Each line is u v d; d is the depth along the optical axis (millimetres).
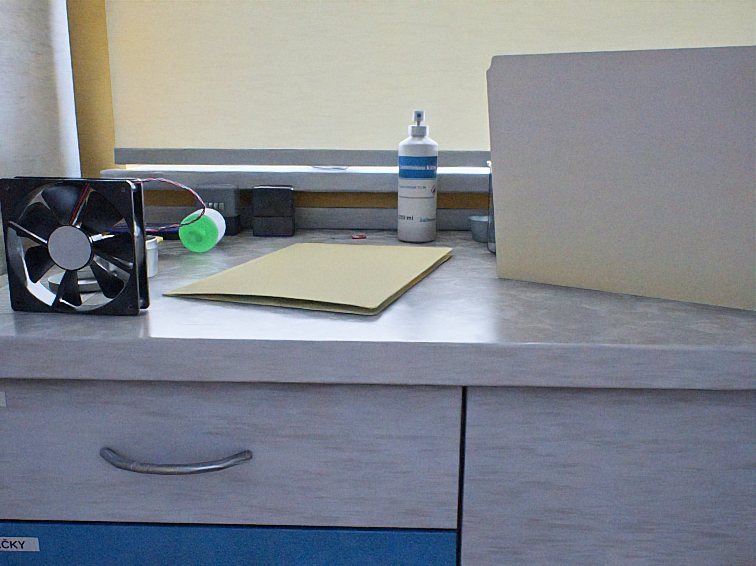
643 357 581
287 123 1116
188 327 618
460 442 645
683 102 640
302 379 593
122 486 644
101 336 592
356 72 1096
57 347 592
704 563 646
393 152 1113
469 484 634
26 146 960
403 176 1024
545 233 764
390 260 867
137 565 662
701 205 670
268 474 637
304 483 638
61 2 1055
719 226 669
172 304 693
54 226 658
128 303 648
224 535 652
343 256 897
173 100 1112
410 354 585
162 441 633
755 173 634
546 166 731
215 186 1075
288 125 1116
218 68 1100
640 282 733
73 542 658
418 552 651
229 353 589
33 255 668
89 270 787
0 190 634
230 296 719
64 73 1067
